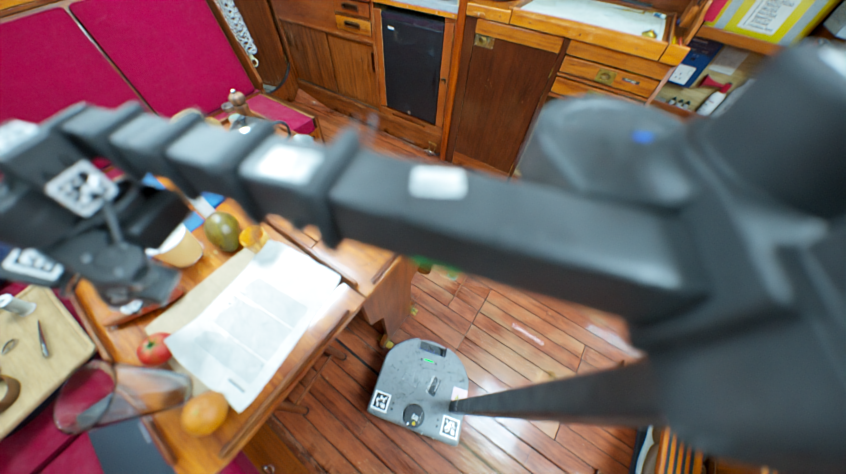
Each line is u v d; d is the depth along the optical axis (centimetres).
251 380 44.7
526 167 18.7
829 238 8.1
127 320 49.4
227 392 42.6
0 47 87.1
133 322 50.4
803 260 8.7
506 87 131.3
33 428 61.9
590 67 105.4
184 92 135.3
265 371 45.5
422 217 12.5
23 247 17.0
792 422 7.5
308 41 194.5
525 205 12.9
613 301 12.5
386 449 96.0
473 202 13.0
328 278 55.6
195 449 39.0
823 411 6.9
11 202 15.5
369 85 191.2
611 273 11.0
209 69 140.1
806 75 8.5
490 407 46.6
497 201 13.0
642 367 16.9
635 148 15.7
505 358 114.5
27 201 16.2
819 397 7.0
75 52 102.2
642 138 16.3
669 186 13.0
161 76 126.1
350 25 163.0
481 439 97.6
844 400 6.5
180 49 127.9
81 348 67.9
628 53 94.8
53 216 17.7
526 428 99.4
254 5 192.7
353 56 181.3
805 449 7.2
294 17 184.5
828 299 7.7
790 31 101.2
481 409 51.8
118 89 116.3
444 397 92.3
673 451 75.1
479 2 117.1
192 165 15.9
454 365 98.4
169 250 51.2
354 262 58.3
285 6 182.2
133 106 18.7
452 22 126.9
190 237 55.5
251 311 51.4
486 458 94.2
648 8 115.4
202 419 37.2
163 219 22.7
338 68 197.7
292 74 229.0
